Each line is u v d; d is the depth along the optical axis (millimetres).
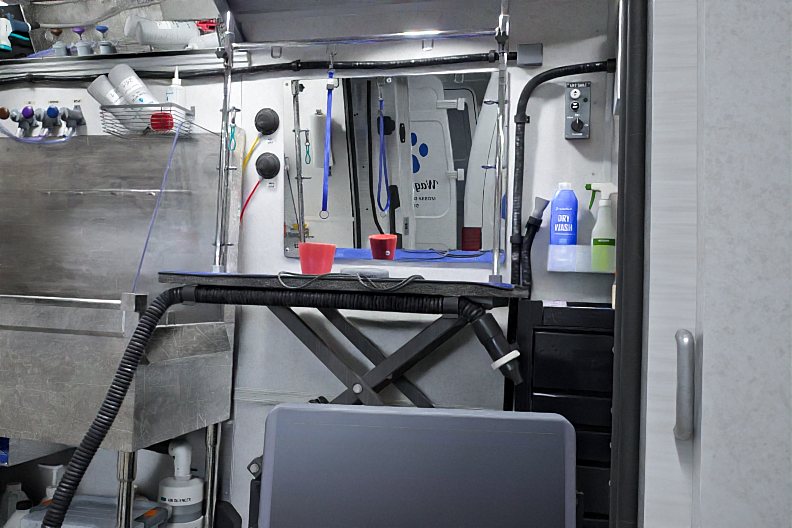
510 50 2103
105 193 2473
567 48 2060
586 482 1621
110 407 1657
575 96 2016
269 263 2360
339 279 1643
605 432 1620
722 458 401
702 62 439
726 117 422
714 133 422
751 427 398
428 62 2141
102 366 1836
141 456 2453
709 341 407
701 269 421
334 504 1052
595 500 1614
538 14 2075
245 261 2382
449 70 2156
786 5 425
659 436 440
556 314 1660
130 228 2439
